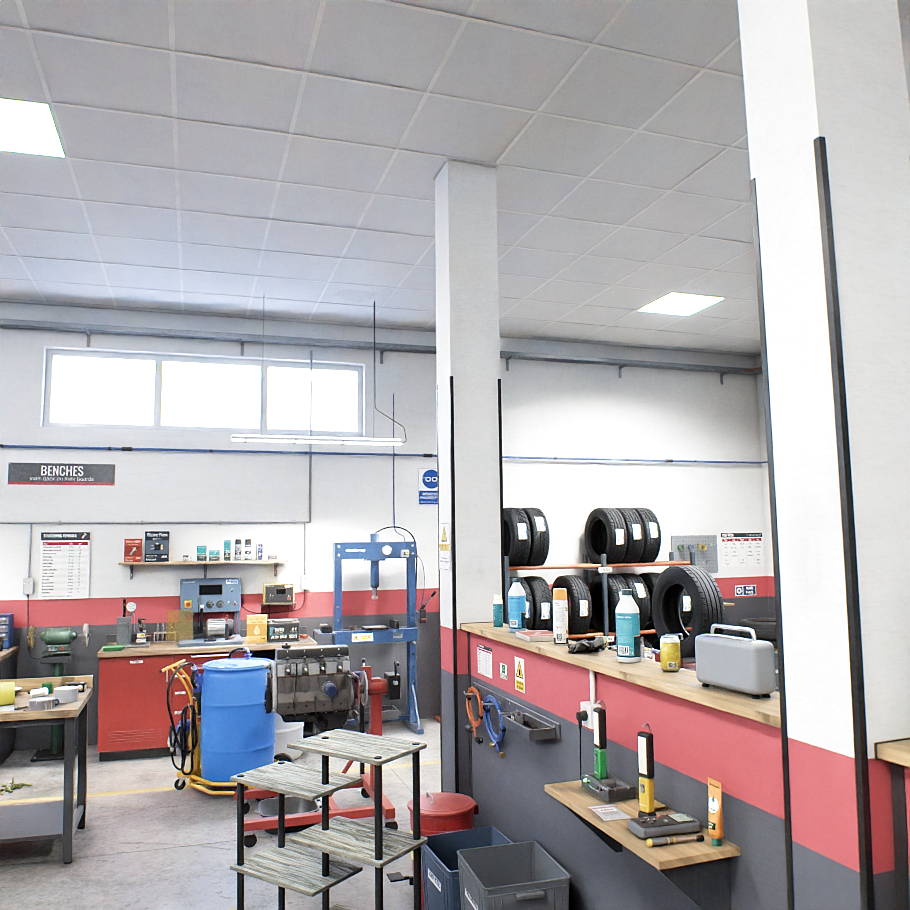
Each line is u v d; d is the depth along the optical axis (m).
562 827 3.141
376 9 3.239
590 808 2.447
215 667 5.514
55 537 6.966
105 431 7.212
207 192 4.934
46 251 5.860
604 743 2.650
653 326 8.246
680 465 9.142
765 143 1.971
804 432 1.828
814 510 1.792
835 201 1.789
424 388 8.247
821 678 1.757
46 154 4.373
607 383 8.952
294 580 7.609
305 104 3.954
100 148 4.340
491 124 4.178
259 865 3.153
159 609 7.193
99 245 5.769
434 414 8.250
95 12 3.206
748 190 5.005
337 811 4.720
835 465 1.735
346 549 7.420
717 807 2.129
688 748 2.357
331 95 3.877
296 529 7.669
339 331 8.023
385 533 7.945
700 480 9.208
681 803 2.382
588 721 2.865
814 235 1.807
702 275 6.632
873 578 1.703
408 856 4.394
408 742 3.036
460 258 4.514
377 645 7.795
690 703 2.355
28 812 4.629
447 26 3.359
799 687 1.821
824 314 1.775
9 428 6.956
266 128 4.177
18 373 7.028
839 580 1.715
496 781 3.832
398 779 5.848
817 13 1.841
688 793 2.349
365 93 3.866
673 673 2.593
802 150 1.846
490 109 4.029
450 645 4.308
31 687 4.875
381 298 7.179
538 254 6.120
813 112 1.813
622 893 2.689
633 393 9.046
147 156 4.448
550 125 4.194
